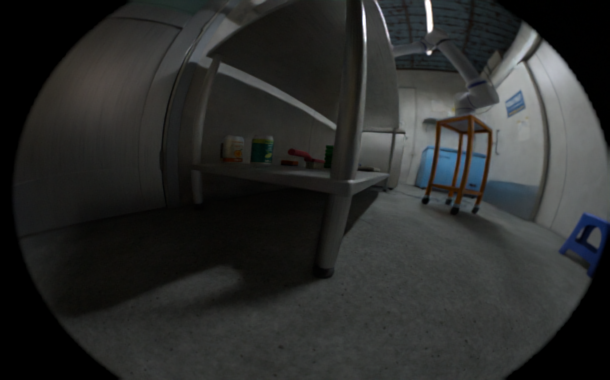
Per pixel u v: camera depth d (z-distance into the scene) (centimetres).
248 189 84.9
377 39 25.8
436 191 208.9
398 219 62.2
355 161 19.5
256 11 32.0
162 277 16.8
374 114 103.4
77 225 15.5
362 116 18.0
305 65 48.1
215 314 13.4
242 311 15.2
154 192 42.5
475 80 41.7
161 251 23.6
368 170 107.0
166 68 27.0
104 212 25.6
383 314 15.8
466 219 64.9
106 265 12.1
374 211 72.8
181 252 25.5
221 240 34.1
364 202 91.1
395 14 69.4
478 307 11.7
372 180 34.9
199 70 38.2
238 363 6.5
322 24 21.9
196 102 45.2
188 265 22.2
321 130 137.5
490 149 63.7
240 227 43.2
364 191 135.7
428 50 50.5
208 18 20.5
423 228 52.0
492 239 37.6
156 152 39.8
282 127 94.0
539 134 40.5
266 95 73.7
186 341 7.3
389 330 12.5
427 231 49.0
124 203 32.5
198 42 28.2
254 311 15.6
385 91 63.6
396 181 155.9
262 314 15.3
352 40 13.5
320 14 17.2
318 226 50.1
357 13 10.5
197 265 23.0
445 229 50.7
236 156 43.1
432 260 29.9
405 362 6.4
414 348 8.4
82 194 17.7
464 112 64.5
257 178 27.8
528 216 58.3
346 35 13.7
